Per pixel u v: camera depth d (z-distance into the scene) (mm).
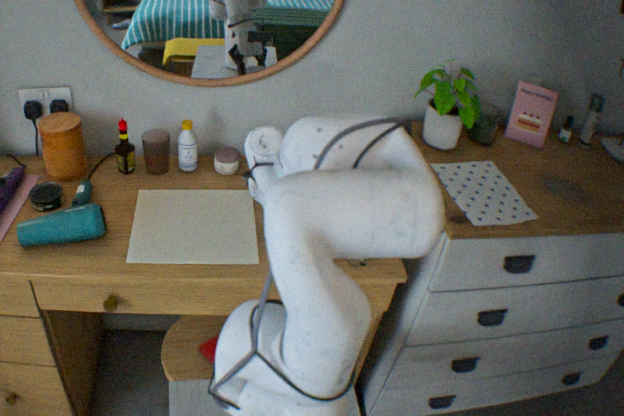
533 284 1037
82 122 1440
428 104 1171
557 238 941
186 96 1368
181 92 1362
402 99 1304
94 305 1160
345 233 440
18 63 1346
